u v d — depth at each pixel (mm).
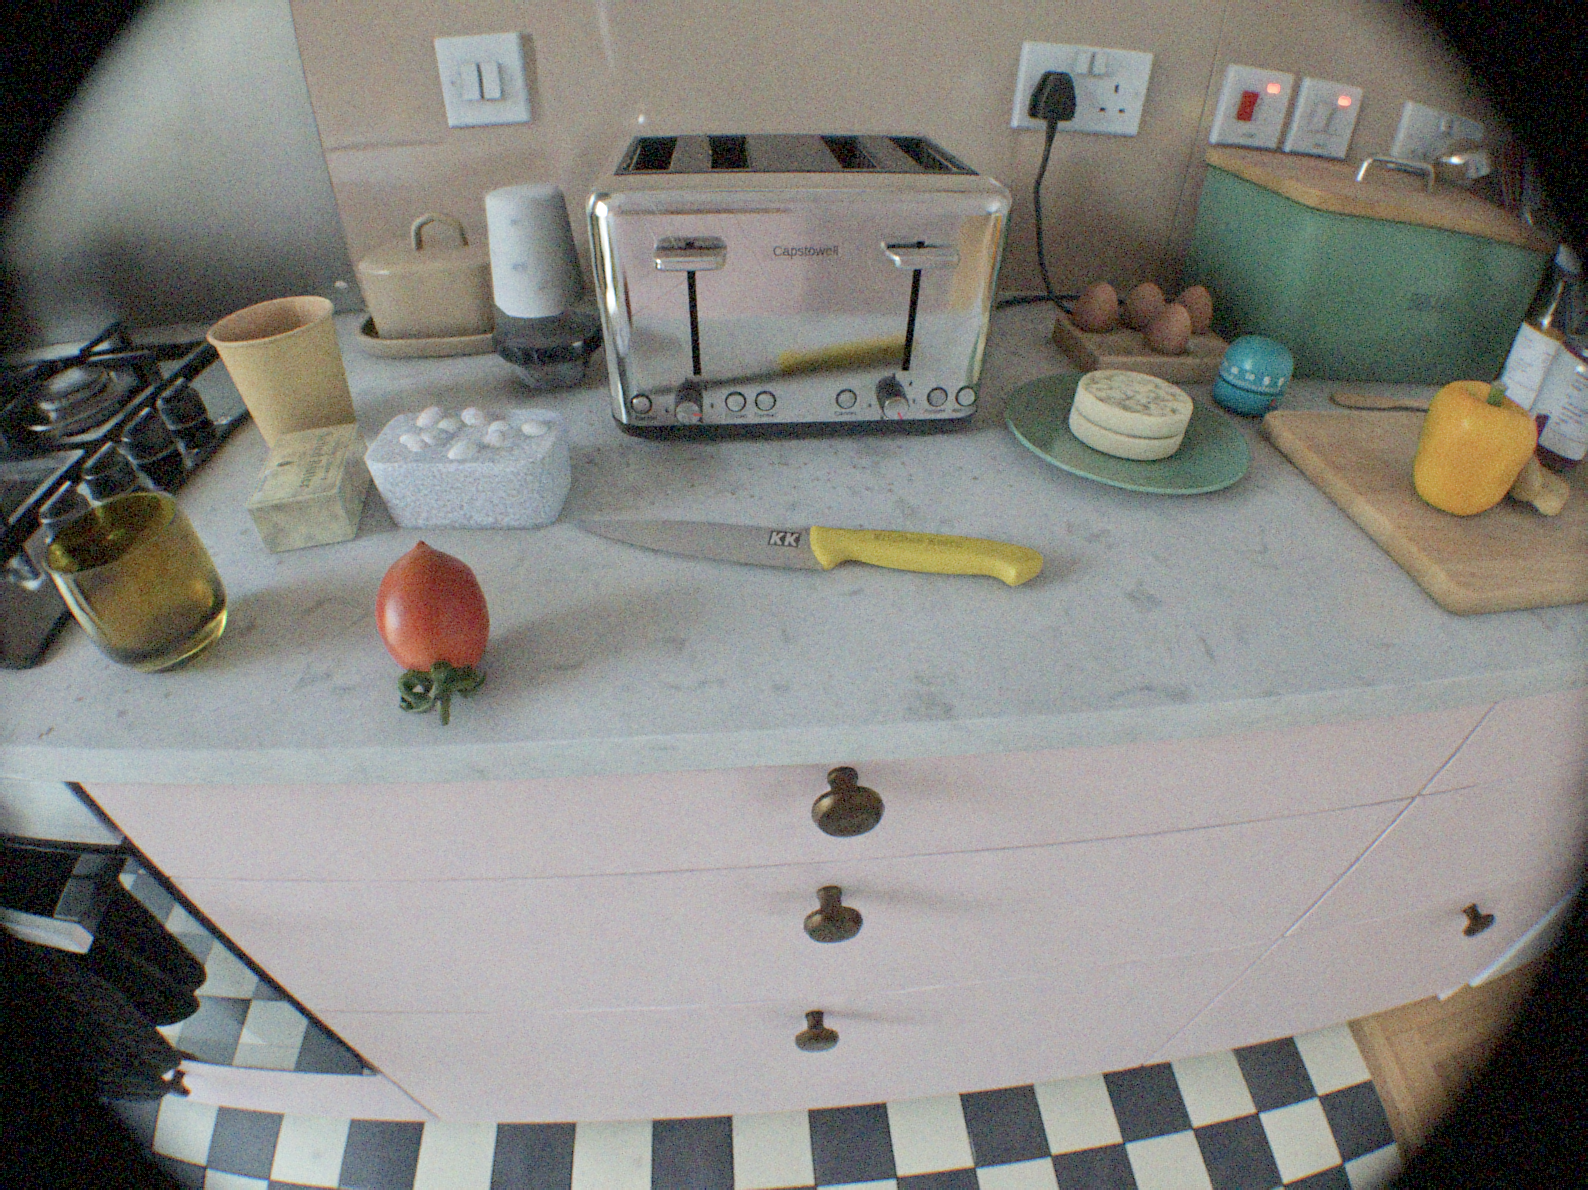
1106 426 565
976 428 623
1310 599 459
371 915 516
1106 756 452
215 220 749
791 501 535
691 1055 751
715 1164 926
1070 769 458
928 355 556
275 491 469
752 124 747
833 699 392
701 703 389
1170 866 560
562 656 413
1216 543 504
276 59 658
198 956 549
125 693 382
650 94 721
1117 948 658
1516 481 505
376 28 653
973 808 477
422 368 707
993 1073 896
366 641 420
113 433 593
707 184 483
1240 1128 938
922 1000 694
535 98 713
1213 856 557
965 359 561
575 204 784
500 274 595
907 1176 917
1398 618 445
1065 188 809
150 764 360
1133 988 738
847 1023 719
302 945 545
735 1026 701
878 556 469
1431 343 702
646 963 591
